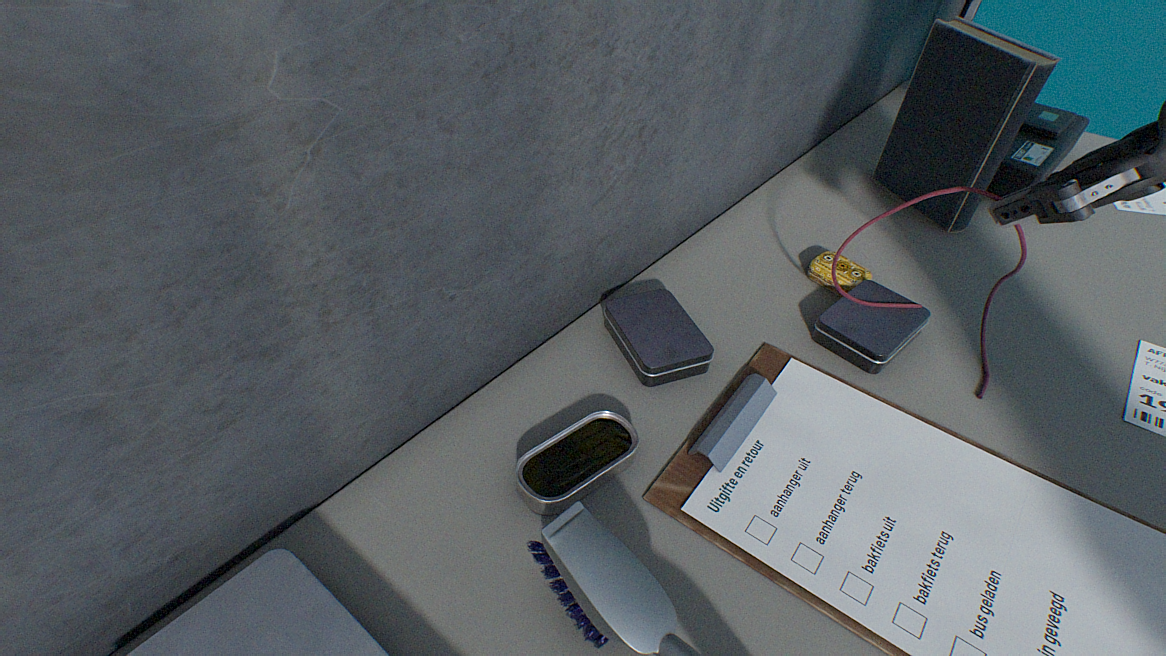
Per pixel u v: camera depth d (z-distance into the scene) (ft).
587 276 2.251
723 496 1.821
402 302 1.639
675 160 2.328
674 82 2.089
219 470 1.469
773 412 2.045
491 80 1.518
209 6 1.033
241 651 1.413
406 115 1.389
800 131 3.073
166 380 1.272
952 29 2.597
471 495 1.794
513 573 1.649
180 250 1.174
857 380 2.180
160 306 1.195
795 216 2.835
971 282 2.580
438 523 1.731
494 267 1.845
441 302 1.747
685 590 1.645
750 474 1.880
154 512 1.397
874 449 1.971
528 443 1.923
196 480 1.436
